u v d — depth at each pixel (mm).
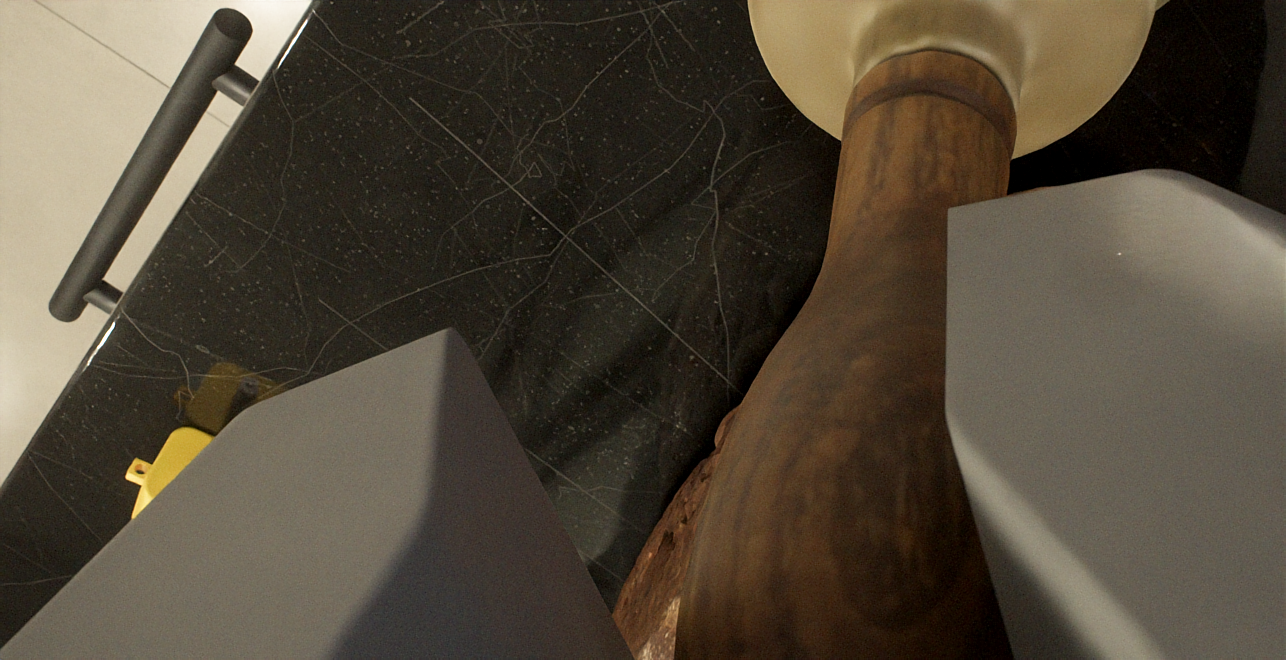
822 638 84
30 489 370
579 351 283
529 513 88
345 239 274
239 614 61
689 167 242
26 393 1797
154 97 1374
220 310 299
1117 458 51
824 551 87
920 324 103
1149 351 57
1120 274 64
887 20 139
